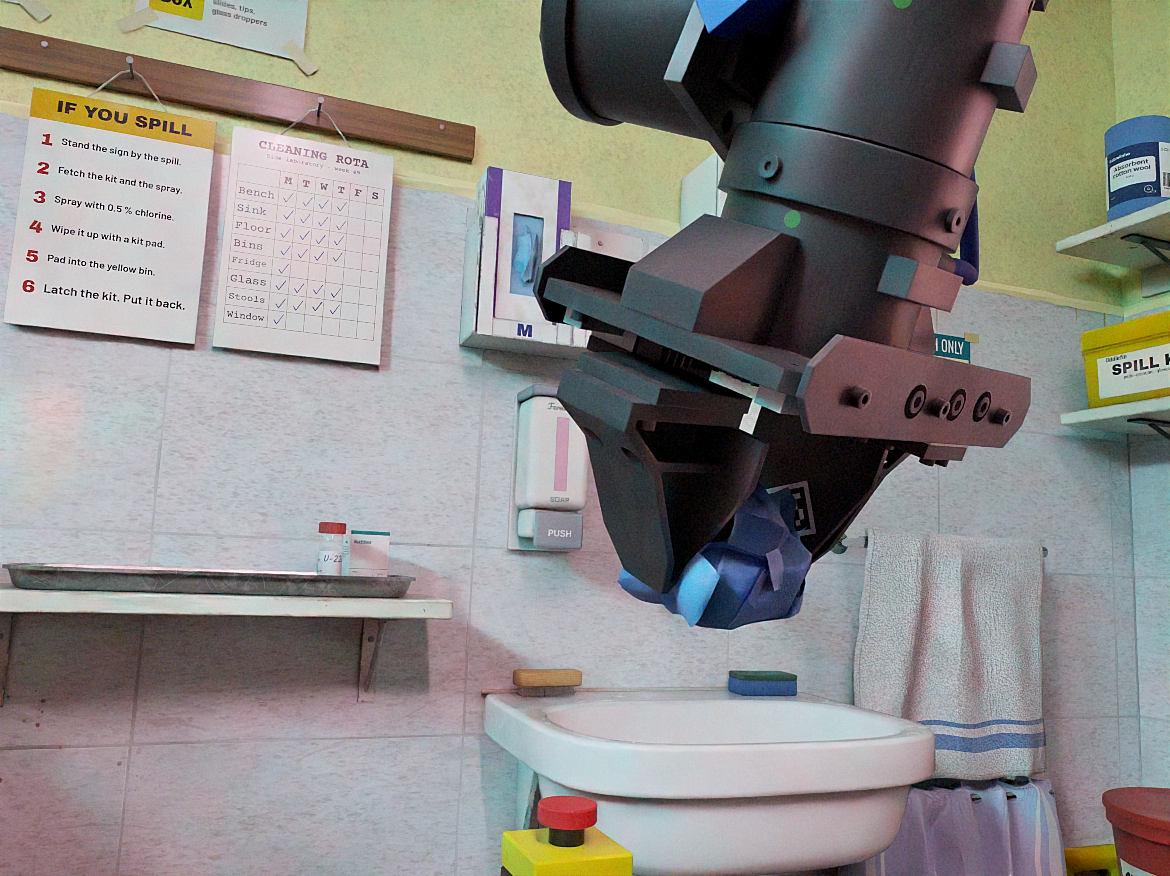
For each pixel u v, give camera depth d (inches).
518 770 48.87
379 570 44.55
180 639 43.99
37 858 40.95
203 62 47.61
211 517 45.06
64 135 44.04
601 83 9.83
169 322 44.83
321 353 47.29
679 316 7.93
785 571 9.35
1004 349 64.94
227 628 44.78
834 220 8.31
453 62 52.68
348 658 46.67
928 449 9.08
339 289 47.98
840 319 8.50
